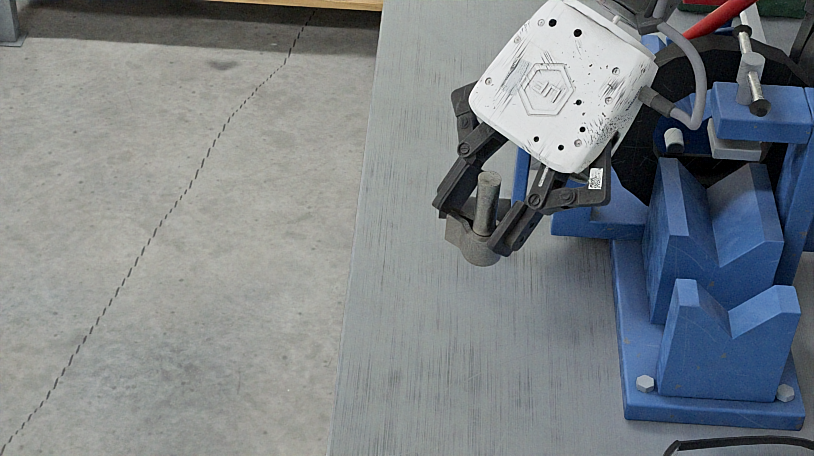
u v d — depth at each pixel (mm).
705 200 1154
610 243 1231
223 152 2794
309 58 3064
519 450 1059
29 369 2322
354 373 1113
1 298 2449
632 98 928
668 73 1117
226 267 2533
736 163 1194
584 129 922
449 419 1080
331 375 2339
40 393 2282
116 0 3216
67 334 2388
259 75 3007
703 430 1082
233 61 3044
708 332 1032
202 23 3156
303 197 2695
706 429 1083
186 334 2399
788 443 1030
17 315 2418
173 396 2289
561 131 929
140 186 2701
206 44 3091
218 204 2669
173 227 2613
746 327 1031
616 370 1127
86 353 2355
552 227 1215
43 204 2649
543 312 1176
